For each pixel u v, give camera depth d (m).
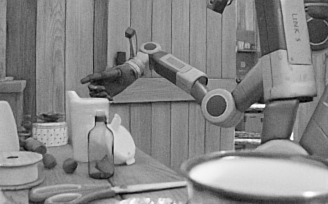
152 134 1.672
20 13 1.561
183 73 0.958
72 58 1.667
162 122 1.701
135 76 1.004
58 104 1.659
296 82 0.432
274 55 0.448
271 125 0.439
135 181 0.502
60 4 1.626
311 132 0.416
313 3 0.754
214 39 1.863
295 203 0.139
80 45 1.677
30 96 1.608
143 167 0.583
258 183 0.224
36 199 0.395
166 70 0.997
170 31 1.693
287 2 0.444
